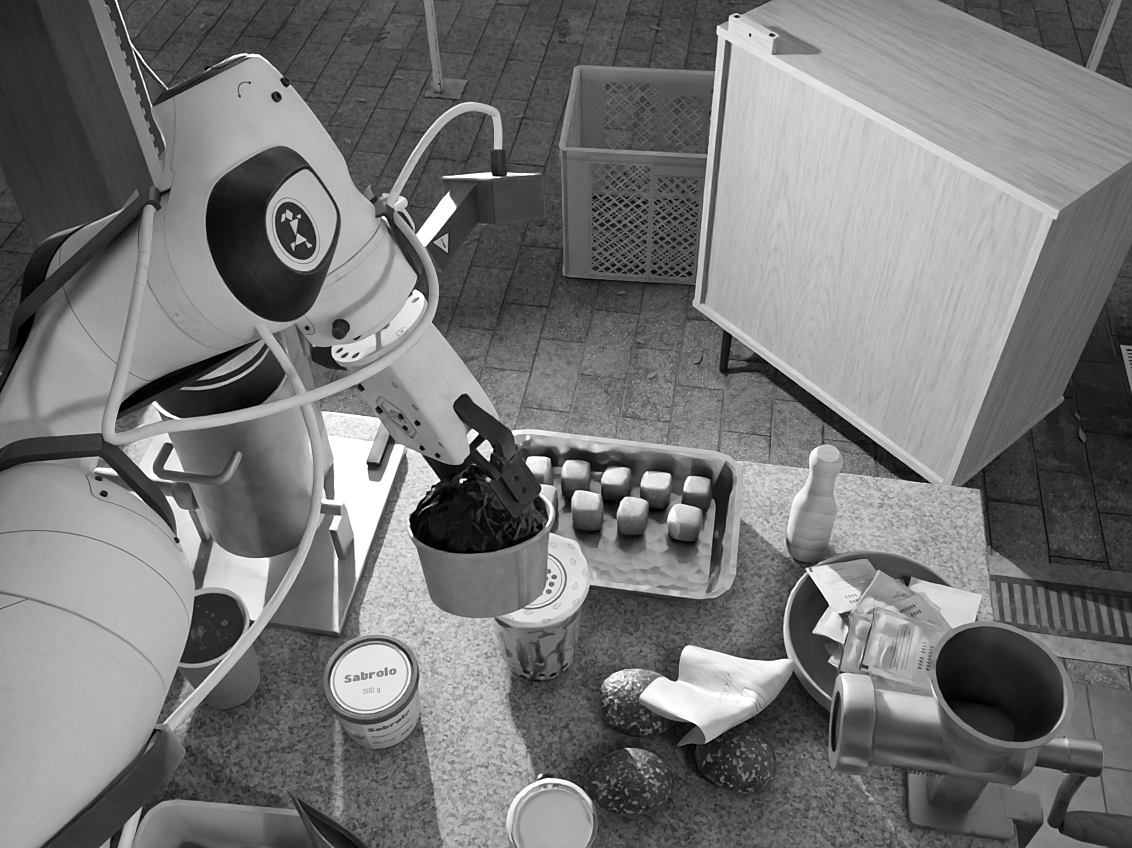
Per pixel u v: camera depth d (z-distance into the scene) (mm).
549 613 1032
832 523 1205
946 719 892
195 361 640
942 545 1264
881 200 1972
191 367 666
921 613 1120
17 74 1188
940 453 2175
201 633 1072
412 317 735
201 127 608
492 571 800
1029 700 934
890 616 1112
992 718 954
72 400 591
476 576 800
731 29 2041
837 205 2065
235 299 580
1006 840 1031
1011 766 941
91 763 405
